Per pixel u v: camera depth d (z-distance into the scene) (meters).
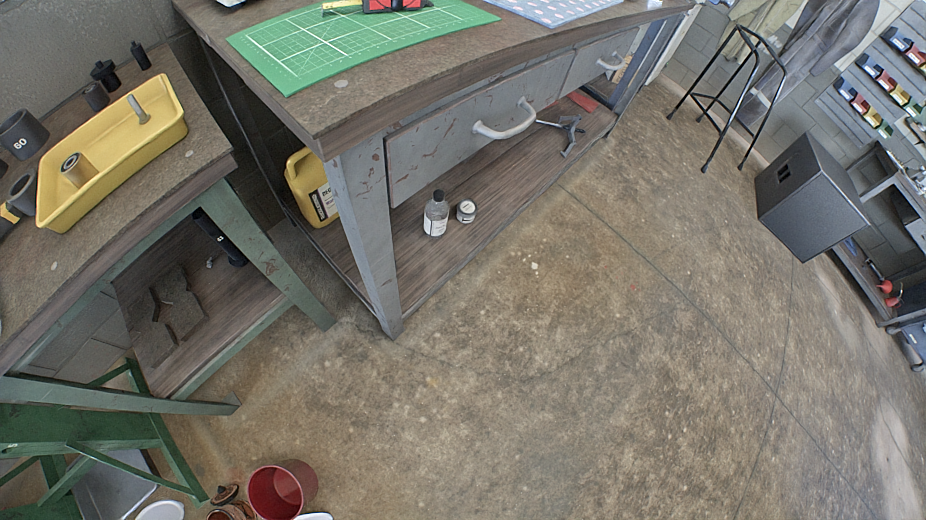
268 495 0.661
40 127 0.259
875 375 1.154
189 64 0.506
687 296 1.233
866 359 1.210
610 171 1.529
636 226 1.376
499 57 0.292
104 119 0.278
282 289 0.632
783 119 1.746
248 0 0.308
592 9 0.398
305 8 0.287
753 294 1.302
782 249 1.529
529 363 1.022
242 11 0.288
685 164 1.706
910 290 1.262
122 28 0.333
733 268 1.361
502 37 0.290
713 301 1.241
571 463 0.872
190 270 0.651
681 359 1.085
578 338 1.083
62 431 0.347
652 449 0.906
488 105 0.398
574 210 1.361
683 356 1.092
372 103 0.211
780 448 0.907
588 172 1.496
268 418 0.820
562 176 1.452
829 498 0.764
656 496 0.820
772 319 1.245
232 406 0.774
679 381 1.040
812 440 0.923
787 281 1.400
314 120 0.196
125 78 0.361
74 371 0.607
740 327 1.193
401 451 0.842
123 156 0.239
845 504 0.738
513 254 1.212
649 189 1.519
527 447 0.888
